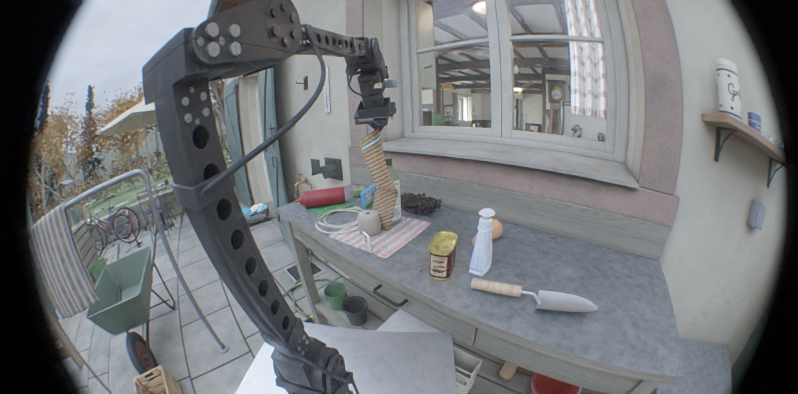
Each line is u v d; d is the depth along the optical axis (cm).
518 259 61.3
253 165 343.5
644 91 40.3
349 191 127.2
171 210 320.1
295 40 16.9
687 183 36.1
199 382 73.9
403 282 55.9
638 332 27.9
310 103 16.9
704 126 26.5
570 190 65.8
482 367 83.6
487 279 54.8
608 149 74.7
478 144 105.8
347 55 32.6
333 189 104.8
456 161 92.0
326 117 143.8
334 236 78.4
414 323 108.1
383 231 80.9
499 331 40.3
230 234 14.3
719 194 25.5
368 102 56.9
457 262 62.7
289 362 21.8
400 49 125.0
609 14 50.7
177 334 100.9
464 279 55.6
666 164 40.5
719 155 23.5
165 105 8.6
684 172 36.4
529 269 56.5
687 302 36.5
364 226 74.9
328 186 164.4
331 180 159.4
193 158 10.7
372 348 45.0
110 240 194.3
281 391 32.0
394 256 67.0
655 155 42.8
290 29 15.7
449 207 99.3
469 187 90.4
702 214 32.3
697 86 24.2
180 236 249.4
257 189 357.1
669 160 39.4
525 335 37.1
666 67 30.9
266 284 19.6
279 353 22.7
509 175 79.3
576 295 44.1
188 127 10.0
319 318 129.2
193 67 8.1
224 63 10.2
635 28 34.8
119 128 181.8
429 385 35.9
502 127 105.2
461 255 65.8
